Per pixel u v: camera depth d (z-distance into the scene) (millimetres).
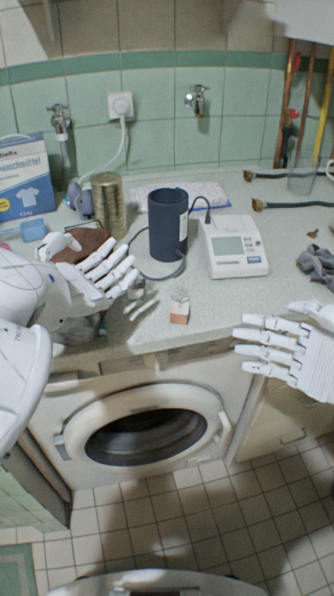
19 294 280
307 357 382
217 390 892
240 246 702
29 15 709
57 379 687
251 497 1168
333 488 1128
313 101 1020
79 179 1024
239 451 1141
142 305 648
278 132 1055
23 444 812
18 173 820
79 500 1177
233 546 1038
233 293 667
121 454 1019
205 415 880
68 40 776
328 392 354
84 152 996
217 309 636
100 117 937
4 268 290
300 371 390
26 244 809
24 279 297
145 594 600
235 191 985
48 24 686
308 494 1154
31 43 758
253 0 782
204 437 977
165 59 863
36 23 727
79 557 1019
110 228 778
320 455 1267
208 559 1010
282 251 765
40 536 1068
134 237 804
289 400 927
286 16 764
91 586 696
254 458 1283
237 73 924
